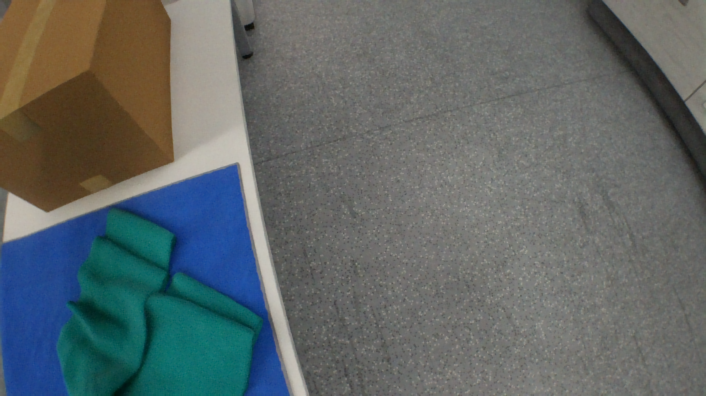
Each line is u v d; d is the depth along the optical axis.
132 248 0.428
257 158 0.778
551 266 0.669
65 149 0.369
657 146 0.795
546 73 0.891
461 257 0.682
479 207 0.726
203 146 0.506
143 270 0.400
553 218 0.713
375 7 0.997
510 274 0.665
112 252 0.411
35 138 0.327
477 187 0.746
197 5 0.658
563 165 0.768
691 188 0.740
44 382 0.342
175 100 0.546
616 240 0.688
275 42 0.936
